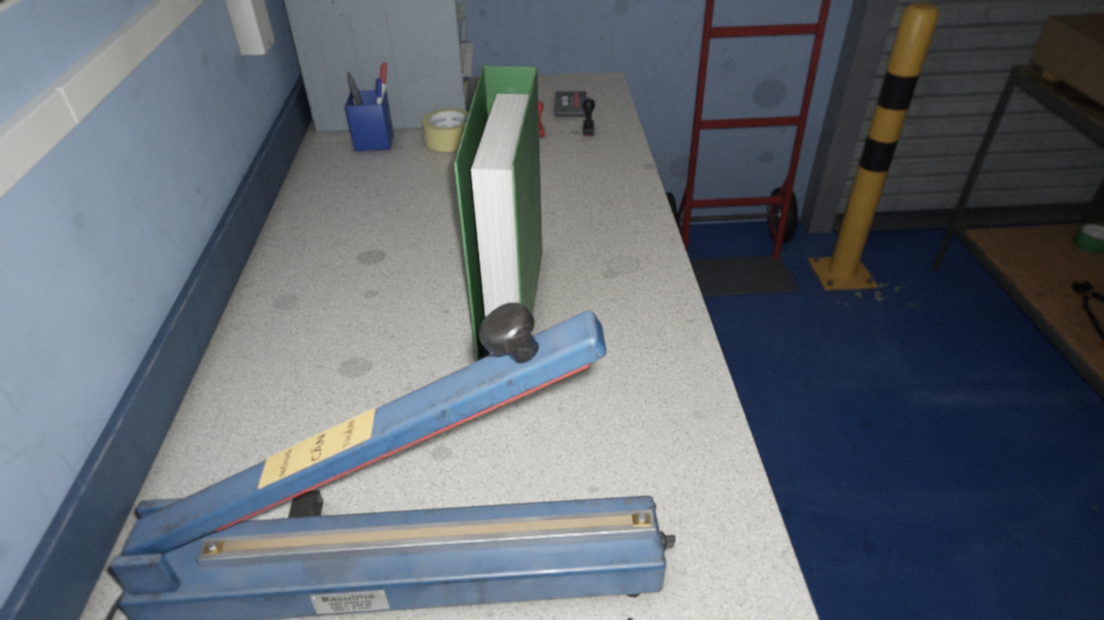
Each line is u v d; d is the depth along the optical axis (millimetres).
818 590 1618
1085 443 1937
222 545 704
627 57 2356
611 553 710
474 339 963
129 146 896
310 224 1290
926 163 2586
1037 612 1579
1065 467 1877
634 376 985
